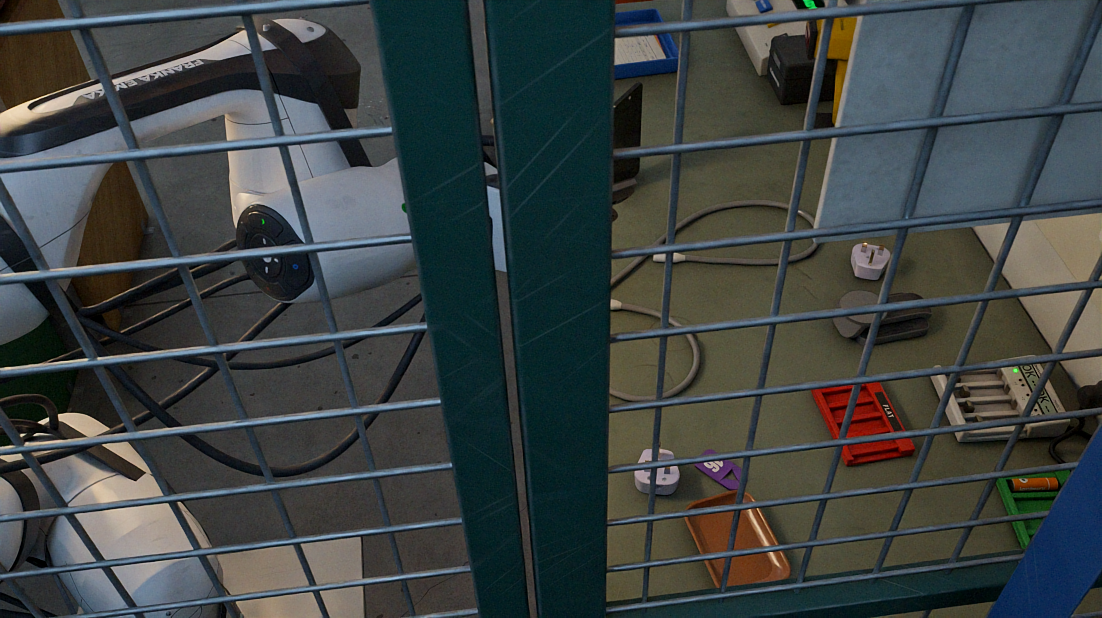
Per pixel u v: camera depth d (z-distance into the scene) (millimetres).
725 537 1057
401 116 323
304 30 692
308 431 2320
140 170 343
